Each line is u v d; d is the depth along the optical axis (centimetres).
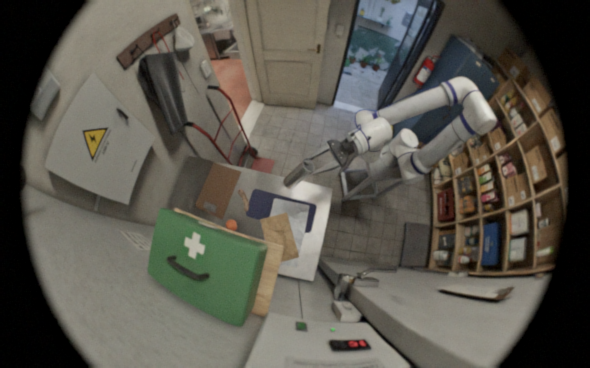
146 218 67.9
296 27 109.5
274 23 106.4
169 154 81.8
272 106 229.0
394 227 169.3
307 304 47.2
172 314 18.2
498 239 51.8
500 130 54.5
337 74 173.0
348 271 88.0
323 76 182.2
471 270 77.2
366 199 181.6
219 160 149.7
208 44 244.3
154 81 43.9
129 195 47.5
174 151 85.9
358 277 57.8
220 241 29.0
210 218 85.8
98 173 28.4
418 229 158.4
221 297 25.0
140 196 62.3
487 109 22.4
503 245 49.2
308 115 222.6
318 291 64.4
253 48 140.5
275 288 57.9
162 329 12.5
